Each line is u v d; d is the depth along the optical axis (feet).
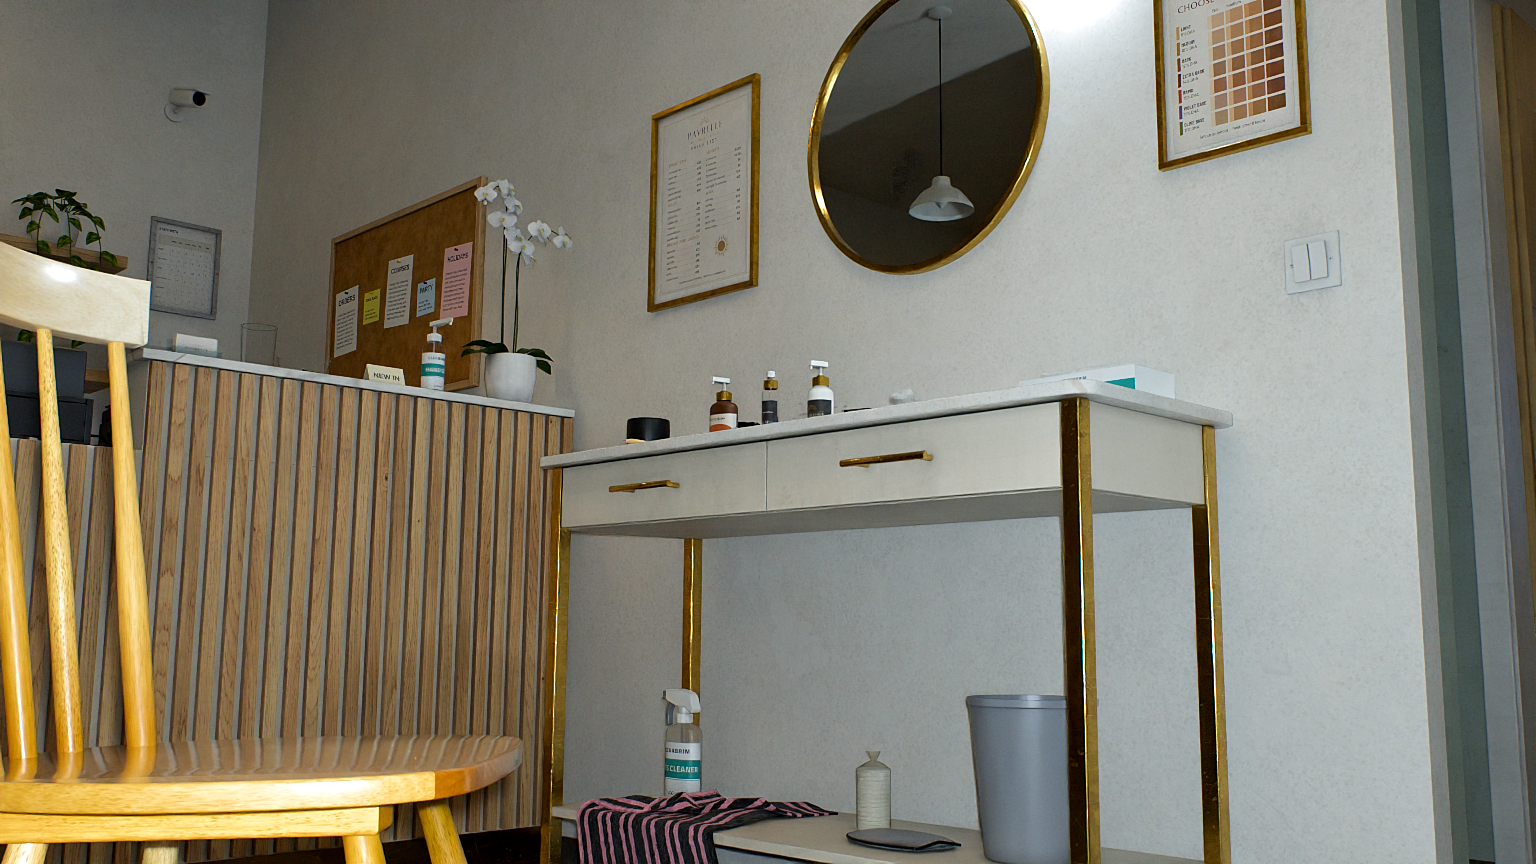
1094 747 6.033
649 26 11.195
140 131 15.670
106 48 15.497
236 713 9.148
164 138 15.853
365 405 9.954
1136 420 6.581
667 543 10.329
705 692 9.848
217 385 9.249
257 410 9.451
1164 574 7.344
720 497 7.888
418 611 10.089
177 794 3.028
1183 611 7.242
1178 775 7.162
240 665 9.197
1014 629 7.997
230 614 9.125
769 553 9.530
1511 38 11.103
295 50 16.171
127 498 4.333
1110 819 7.418
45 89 15.001
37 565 8.339
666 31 11.024
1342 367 6.771
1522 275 10.851
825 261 9.444
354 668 9.697
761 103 10.100
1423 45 11.001
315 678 9.490
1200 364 7.325
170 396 9.042
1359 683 6.547
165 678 8.796
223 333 16.110
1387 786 6.404
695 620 9.711
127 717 4.148
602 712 10.672
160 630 8.803
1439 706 6.416
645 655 10.373
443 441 10.372
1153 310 7.565
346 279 14.487
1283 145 7.120
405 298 13.520
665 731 10.115
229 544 9.189
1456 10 10.799
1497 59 11.113
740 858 9.413
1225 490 7.145
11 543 3.868
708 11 10.664
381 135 14.371
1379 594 6.525
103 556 8.609
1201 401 7.298
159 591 8.824
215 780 3.070
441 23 13.704
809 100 9.733
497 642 10.527
